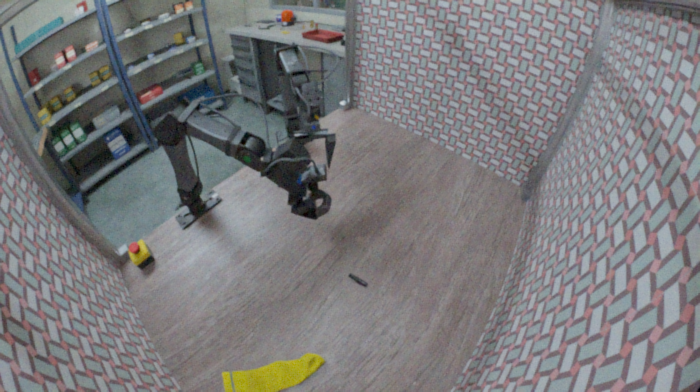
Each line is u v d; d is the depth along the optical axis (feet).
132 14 5.772
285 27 7.135
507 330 1.356
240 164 7.053
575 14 1.560
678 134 0.372
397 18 3.074
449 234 2.580
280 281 2.198
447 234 2.582
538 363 0.754
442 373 1.535
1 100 0.606
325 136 2.398
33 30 2.886
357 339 1.813
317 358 1.642
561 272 1.120
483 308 1.931
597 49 1.499
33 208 0.898
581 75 1.833
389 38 3.337
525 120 2.623
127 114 6.224
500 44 2.376
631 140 0.810
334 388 1.496
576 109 1.982
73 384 0.380
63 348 0.501
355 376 1.573
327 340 1.805
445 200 2.939
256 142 1.963
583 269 0.888
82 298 1.008
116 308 1.411
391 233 2.612
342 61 5.425
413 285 2.172
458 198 2.959
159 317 1.767
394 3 2.966
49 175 1.212
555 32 1.839
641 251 0.474
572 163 1.748
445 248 2.454
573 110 2.034
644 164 0.632
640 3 0.609
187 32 7.864
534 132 2.603
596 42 1.471
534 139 2.644
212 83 9.911
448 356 1.641
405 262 2.356
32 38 2.578
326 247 2.488
